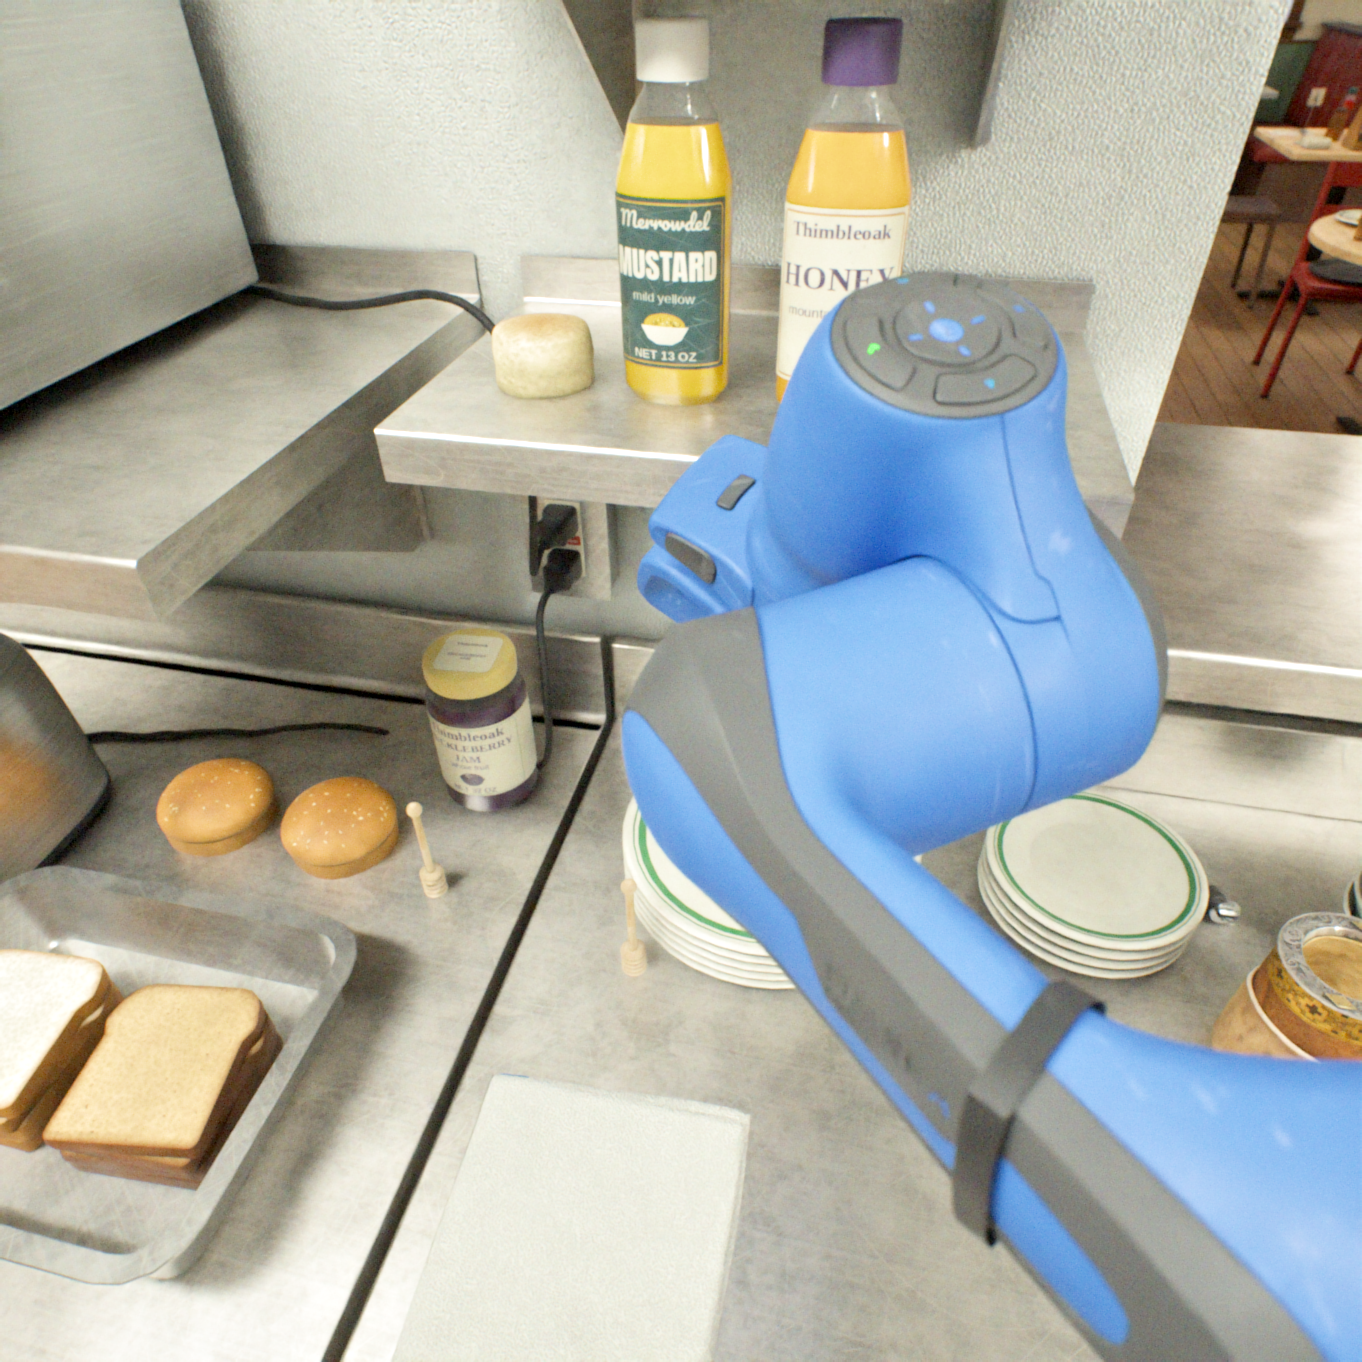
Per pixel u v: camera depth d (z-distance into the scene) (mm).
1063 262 669
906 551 314
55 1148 612
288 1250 605
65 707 872
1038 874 779
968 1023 192
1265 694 681
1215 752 869
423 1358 550
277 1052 698
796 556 351
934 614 281
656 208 520
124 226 637
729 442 443
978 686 273
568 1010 738
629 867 771
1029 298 685
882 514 302
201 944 764
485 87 683
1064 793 301
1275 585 741
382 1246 623
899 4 599
